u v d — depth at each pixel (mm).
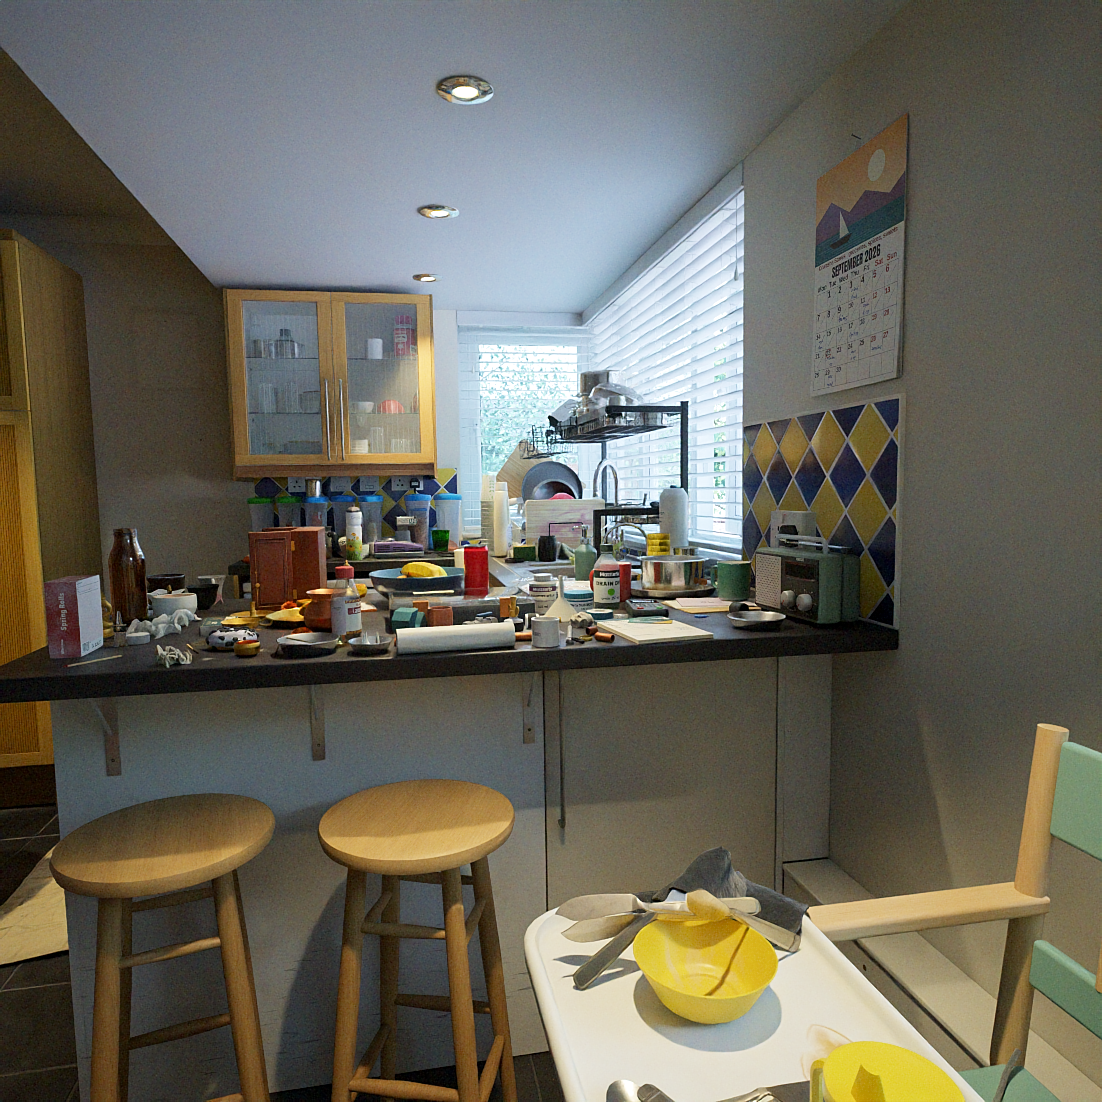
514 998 1605
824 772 1691
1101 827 736
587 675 1573
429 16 1383
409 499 3356
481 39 1456
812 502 1721
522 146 1914
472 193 2212
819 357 1668
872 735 1541
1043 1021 1146
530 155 1966
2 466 2809
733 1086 544
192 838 1201
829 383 1633
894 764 1474
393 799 1338
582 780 1591
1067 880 1096
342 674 1264
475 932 1577
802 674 1661
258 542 1759
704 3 1359
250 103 1680
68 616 1309
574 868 1605
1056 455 1090
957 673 1299
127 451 3436
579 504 3174
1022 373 1144
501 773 1558
